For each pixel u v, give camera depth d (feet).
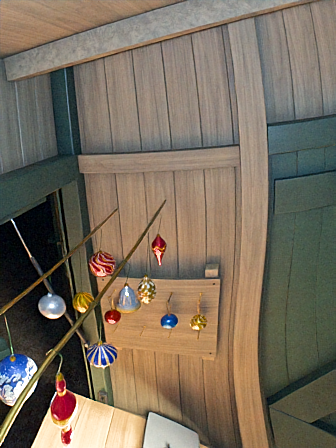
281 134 2.611
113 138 3.435
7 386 1.304
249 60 2.737
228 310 2.873
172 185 3.192
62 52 2.562
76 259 3.371
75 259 3.376
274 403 2.565
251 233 2.664
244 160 2.731
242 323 2.603
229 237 2.945
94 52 2.461
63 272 9.242
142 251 3.283
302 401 2.474
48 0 1.722
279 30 2.826
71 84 3.535
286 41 2.805
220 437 2.819
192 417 2.942
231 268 2.909
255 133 2.703
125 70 3.399
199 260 3.048
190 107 3.148
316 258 2.558
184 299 2.908
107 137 3.460
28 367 1.404
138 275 3.289
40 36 2.390
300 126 2.544
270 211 2.669
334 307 2.447
